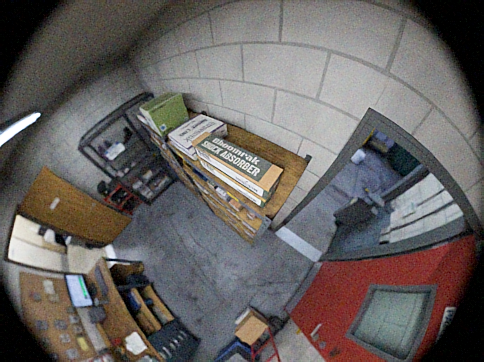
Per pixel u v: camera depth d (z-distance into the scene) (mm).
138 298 1145
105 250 1938
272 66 425
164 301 1494
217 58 541
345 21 137
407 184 619
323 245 1813
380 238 789
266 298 1496
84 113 1051
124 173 1815
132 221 2320
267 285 1604
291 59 355
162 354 588
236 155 476
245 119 787
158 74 1008
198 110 1064
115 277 1370
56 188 840
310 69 341
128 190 1906
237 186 545
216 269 1796
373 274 571
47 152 741
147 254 1940
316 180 722
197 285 1662
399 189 782
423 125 147
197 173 1066
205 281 1696
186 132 738
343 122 396
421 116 141
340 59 244
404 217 614
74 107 875
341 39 191
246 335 996
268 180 405
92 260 1773
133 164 1853
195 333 1216
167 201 2537
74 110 896
